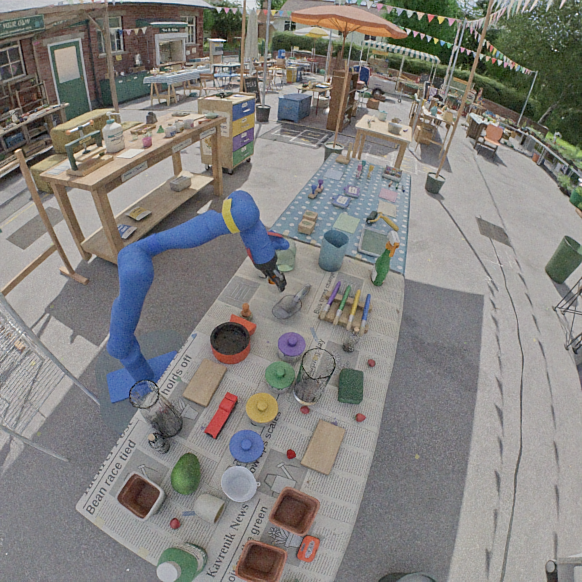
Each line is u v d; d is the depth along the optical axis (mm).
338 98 4400
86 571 746
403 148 2695
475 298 2119
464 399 1507
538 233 3172
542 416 1403
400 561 918
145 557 443
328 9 3728
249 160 3449
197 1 7027
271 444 670
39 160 3630
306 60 11878
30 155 3328
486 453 1269
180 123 1963
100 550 834
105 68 5675
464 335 1847
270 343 877
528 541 881
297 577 452
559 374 1629
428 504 1103
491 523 994
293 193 2969
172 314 1784
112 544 868
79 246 1948
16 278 1421
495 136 5204
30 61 3719
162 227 2406
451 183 3792
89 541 849
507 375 1627
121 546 872
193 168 3276
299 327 927
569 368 1666
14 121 3004
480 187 3922
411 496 1137
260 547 493
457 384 1578
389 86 8499
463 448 1299
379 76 10503
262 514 551
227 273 2074
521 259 2629
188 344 848
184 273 2041
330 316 939
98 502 508
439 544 957
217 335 837
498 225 3091
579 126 6915
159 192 2485
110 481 550
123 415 1040
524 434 1329
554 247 2985
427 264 2354
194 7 7046
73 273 1893
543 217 3635
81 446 1152
